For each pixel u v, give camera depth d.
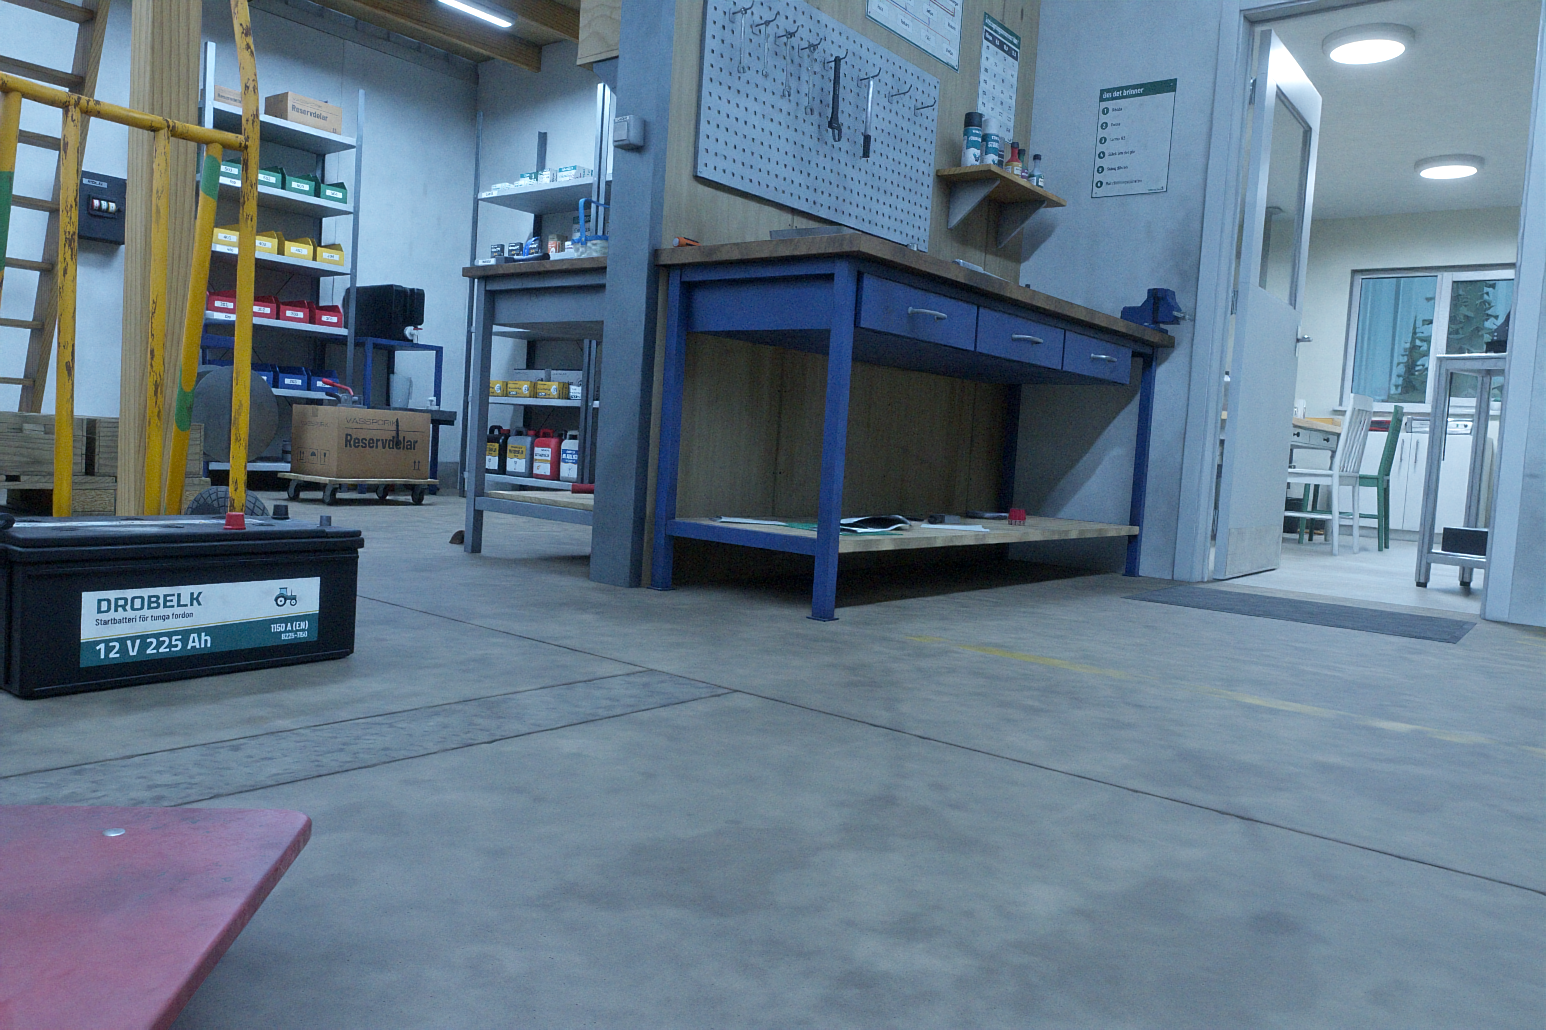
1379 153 6.936
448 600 2.574
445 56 6.635
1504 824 1.379
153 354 1.880
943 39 3.941
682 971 0.861
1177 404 4.146
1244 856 1.202
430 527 4.301
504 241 6.641
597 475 3.045
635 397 2.951
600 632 2.291
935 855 1.145
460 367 6.882
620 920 0.944
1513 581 3.492
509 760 1.375
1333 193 7.980
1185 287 4.126
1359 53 5.172
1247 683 2.195
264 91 5.808
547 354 6.398
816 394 3.547
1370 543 7.463
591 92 6.157
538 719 1.577
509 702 1.663
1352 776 1.556
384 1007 0.780
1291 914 1.051
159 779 1.222
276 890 0.959
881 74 3.641
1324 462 8.789
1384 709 2.030
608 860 1.075
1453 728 1.908
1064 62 4.421
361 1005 0.781
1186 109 4.122
